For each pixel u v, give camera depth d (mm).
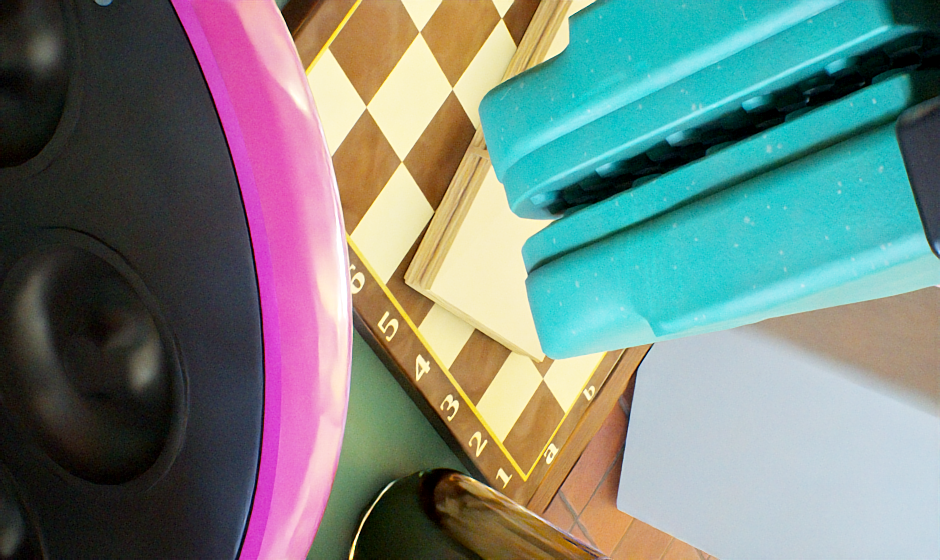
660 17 147
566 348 161
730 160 144
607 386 948
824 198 137
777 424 2433
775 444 2443
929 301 2550
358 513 802
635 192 151
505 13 738
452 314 782
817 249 138
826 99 150
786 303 143
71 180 352
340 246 344
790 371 2397
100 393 375
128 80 336
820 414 2386
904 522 2350
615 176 164
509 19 741
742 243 143
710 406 2493
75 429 379
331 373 345
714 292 146
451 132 736
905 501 2341
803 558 2465
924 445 2302
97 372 361
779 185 140
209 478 350
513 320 798
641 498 2613
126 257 348
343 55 665
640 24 148
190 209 335
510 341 802
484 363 816
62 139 349
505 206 761
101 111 342
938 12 137
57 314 377
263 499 342
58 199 355
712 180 145
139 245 345
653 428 2565
